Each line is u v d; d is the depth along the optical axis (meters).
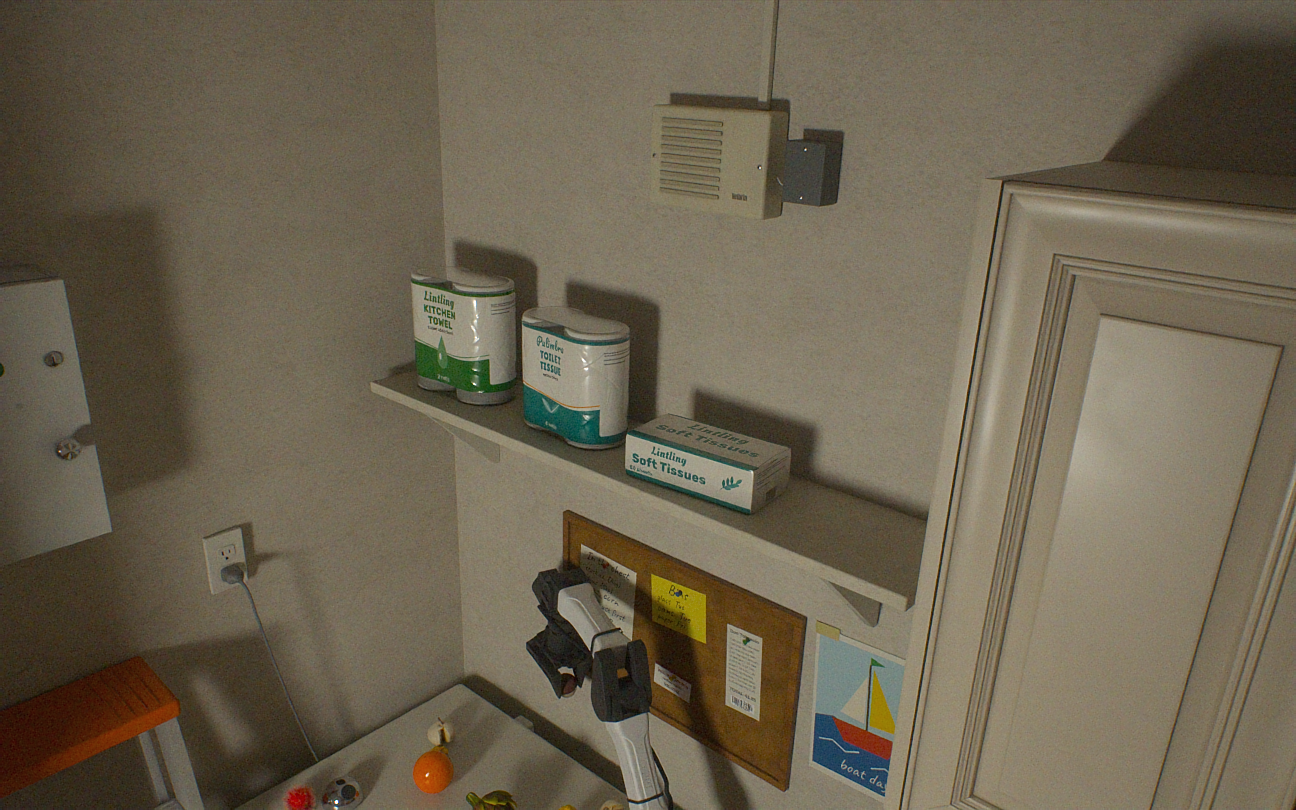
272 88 1.581
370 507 1.965
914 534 1.309
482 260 1.869
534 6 1.605
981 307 0.863
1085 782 0.914
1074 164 1.103
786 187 1.315
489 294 1.660
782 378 1.458
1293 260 0.699
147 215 1.483
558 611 1.744
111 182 1.432
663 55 1.453
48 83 1.337
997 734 0.974
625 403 1.556
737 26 1.354
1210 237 0.732
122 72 1.405
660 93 1.475
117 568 1.593
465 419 1.669
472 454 2.059
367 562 1.996
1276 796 0.802
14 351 1.277
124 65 1.404
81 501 1.394
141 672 1.611
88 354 1.470
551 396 1.576
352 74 1.684
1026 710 0.936
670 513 1.384
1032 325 0.836
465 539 2.162
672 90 1.459
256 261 1.638
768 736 1.662
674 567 1.704
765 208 1.347
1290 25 0.939
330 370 1.807
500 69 1.699
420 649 2.181
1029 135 1.128
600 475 1.466
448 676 2.275
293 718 1.955
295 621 1.896
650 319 1.610
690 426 1.474
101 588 1.581
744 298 1.468
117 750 1.678
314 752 1.931
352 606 1.996
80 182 1.400
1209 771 0.834
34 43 1.312
